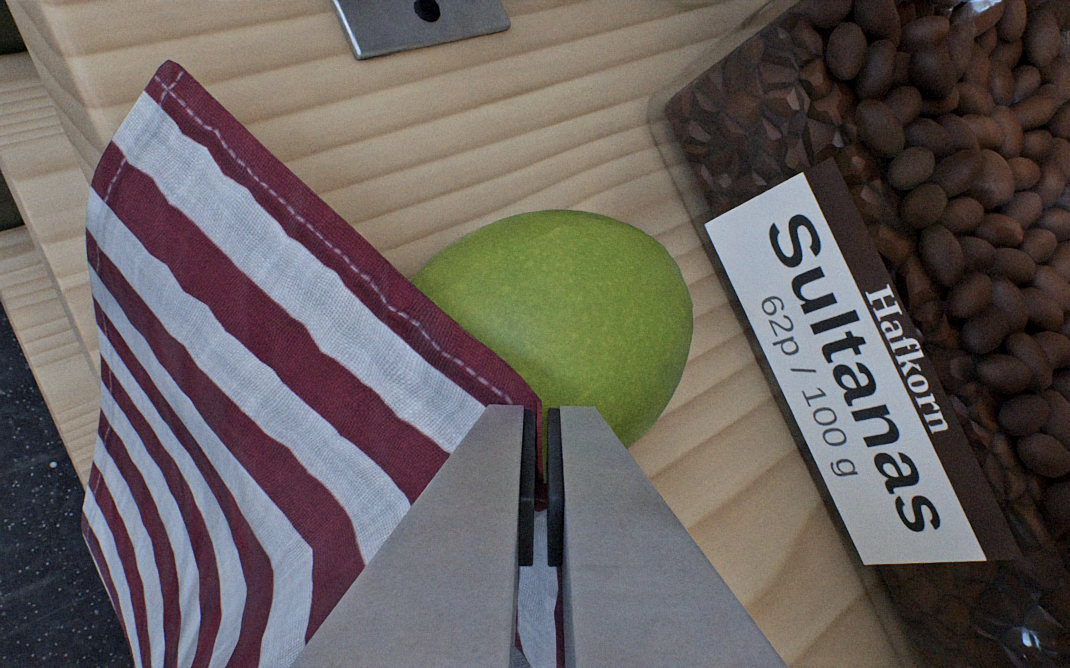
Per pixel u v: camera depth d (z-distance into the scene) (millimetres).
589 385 170
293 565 184
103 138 195
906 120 226
